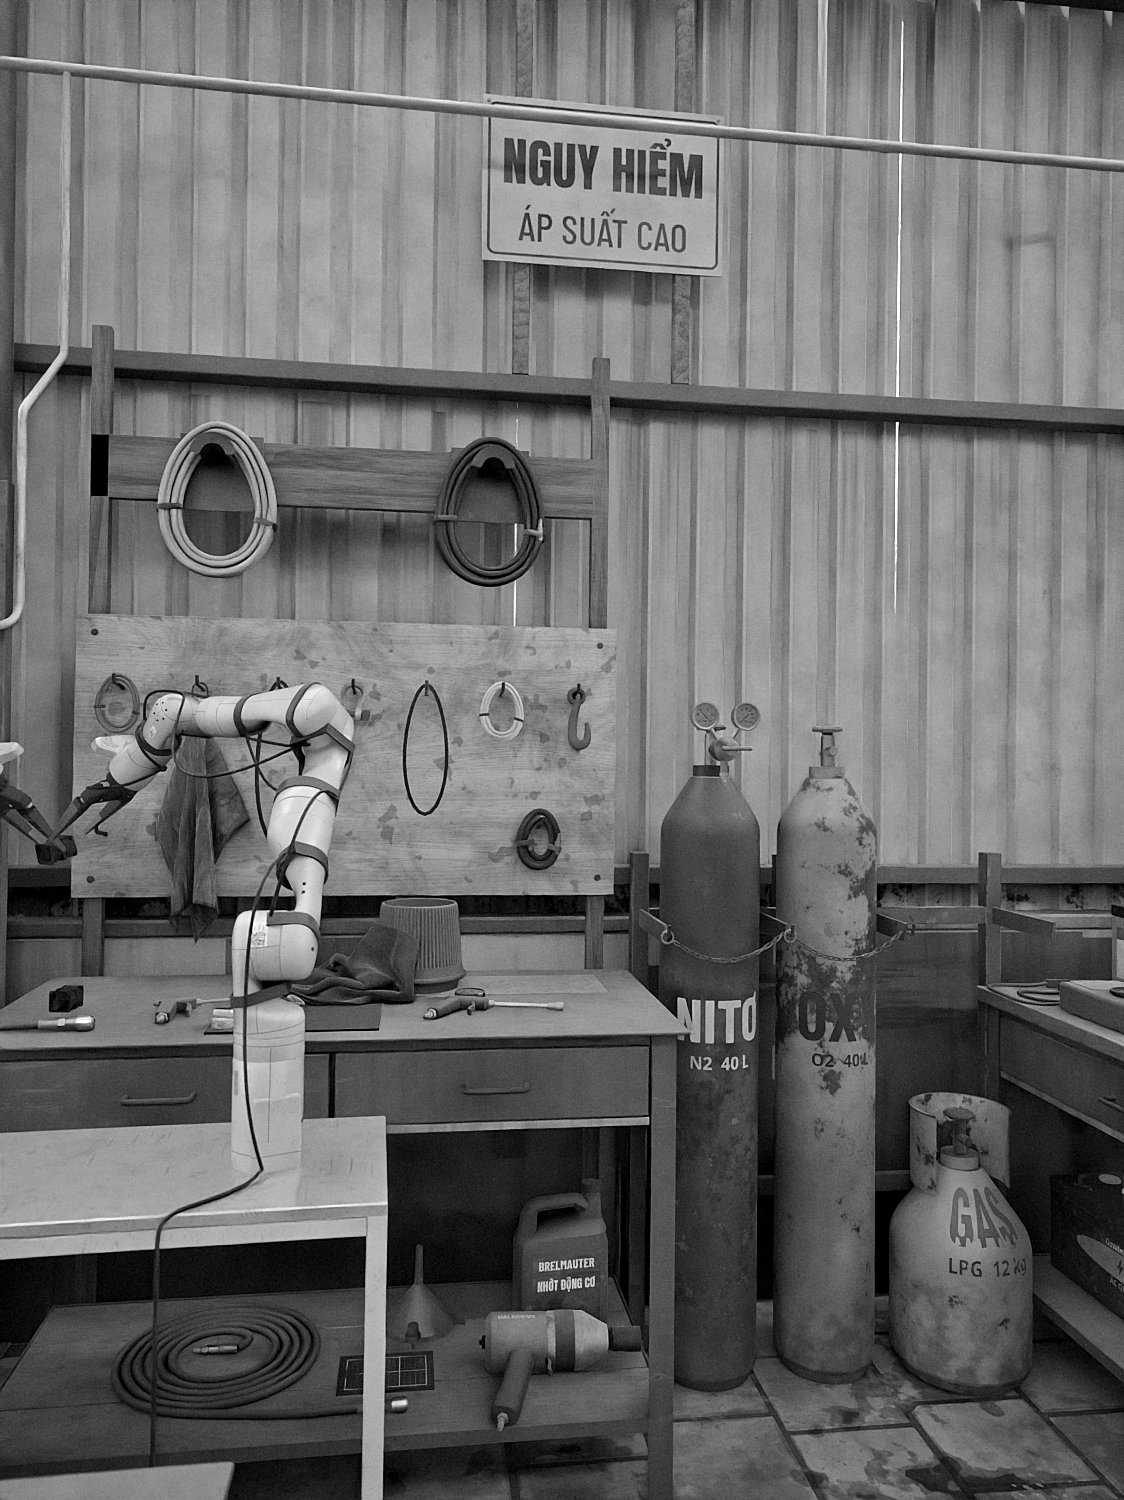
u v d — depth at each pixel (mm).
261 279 2675
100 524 2434
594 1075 1966
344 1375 2096
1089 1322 2343
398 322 2742
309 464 2496
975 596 2921
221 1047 1883
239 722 1796
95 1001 2155
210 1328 2239
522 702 2538
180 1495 827
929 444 2905
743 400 2762
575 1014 2088
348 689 2485
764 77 2855
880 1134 2786
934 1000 2810
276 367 2608
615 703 2567
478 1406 2005
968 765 2918
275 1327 2246
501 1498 2001
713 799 2377
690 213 2739
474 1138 2649
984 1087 2663
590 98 2815
